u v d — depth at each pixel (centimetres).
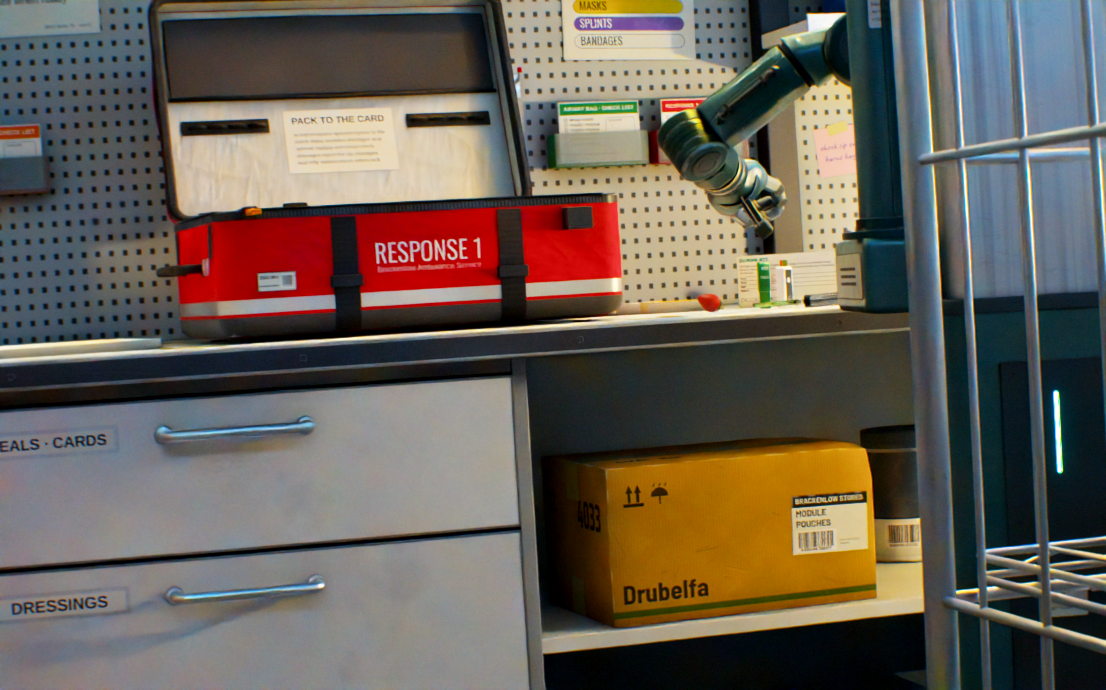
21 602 234.7
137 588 238.3
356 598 245.1
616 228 261.0
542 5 324.2
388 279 250.7
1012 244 218.5
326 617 244.1
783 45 251.5
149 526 238.6
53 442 235.6
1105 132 120.1
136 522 238.2
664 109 325.4
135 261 307.8
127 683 238.0
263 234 246.1
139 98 307.8
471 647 248.8
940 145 220.2
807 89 252.1
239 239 245.2
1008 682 218.0
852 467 275.1
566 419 319.7
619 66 327.6
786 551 272.0
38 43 303.8
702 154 251.6
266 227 246.2
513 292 255.5
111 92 306.7
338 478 244.5
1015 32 130.3
